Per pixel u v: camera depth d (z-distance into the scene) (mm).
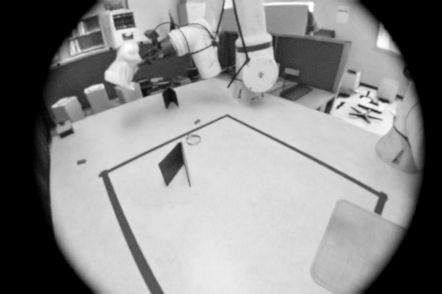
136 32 3472
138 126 809
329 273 311
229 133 735
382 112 2770
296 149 636
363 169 540
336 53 1386
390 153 541
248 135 719
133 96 1186
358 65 3873
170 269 334
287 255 351
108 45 3477
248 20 616
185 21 4119
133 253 358
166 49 629
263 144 666
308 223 407
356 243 353
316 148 637
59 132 734
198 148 658
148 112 927
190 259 351
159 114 902
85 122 876
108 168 581
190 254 360
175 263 344
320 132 722
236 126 780
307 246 363
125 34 3341
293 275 319
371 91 3641
